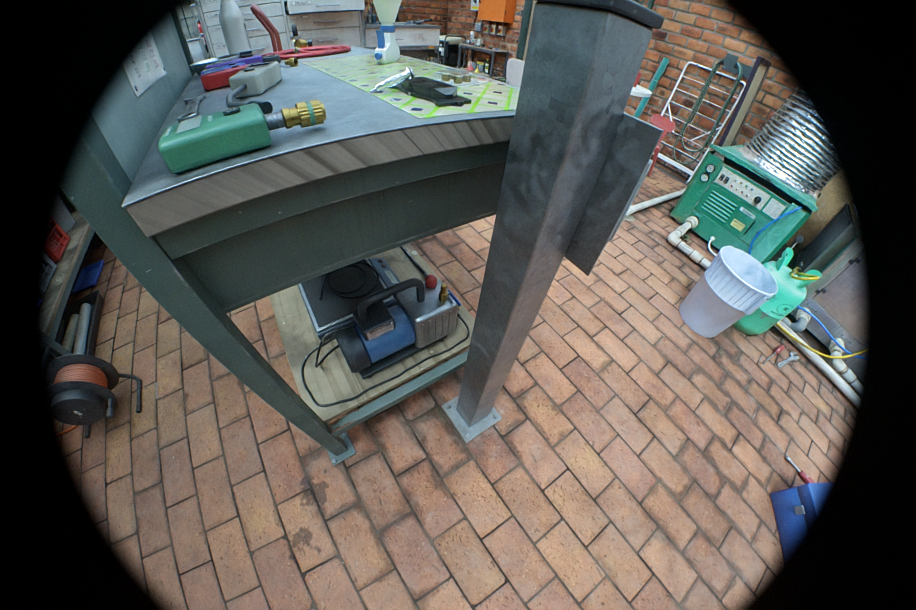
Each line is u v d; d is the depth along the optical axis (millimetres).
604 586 644
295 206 282
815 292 1216
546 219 309
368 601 605
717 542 696
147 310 1106
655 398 1026
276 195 262
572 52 195
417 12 3884
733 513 749
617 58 193
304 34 1947
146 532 605
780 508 716
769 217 1375
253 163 215
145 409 835
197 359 987
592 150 265
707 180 1602
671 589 625
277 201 267
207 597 543
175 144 178
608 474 847
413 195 401
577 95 211
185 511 668
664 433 937
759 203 1395
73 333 944
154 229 196
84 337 940
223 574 588
